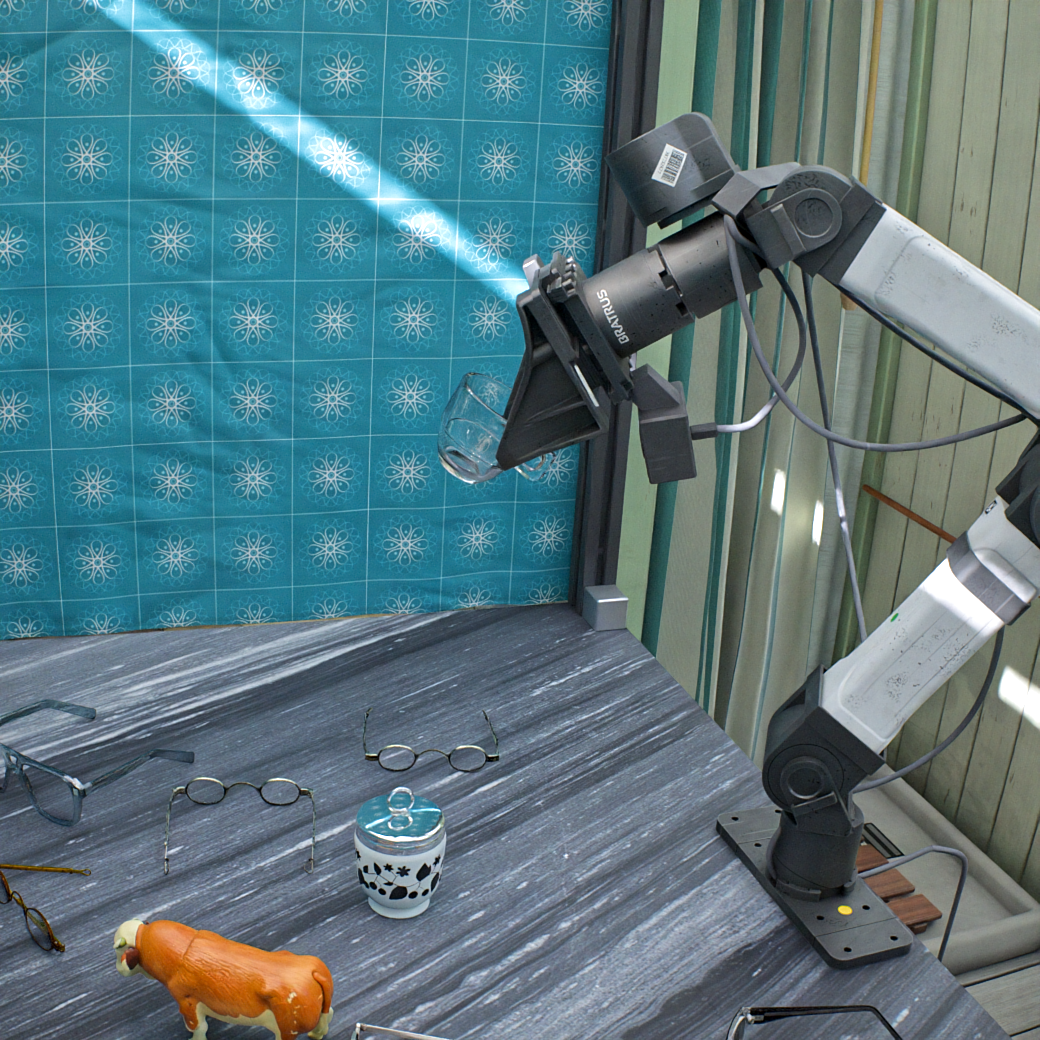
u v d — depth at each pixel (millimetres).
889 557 2676
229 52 1133
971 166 2315
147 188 1152
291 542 1317
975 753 2413
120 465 1234
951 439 820
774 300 1550
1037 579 801
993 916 2208
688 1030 790
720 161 780
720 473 1527
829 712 865
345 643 1305
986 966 2125
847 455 2682
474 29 1192
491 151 1242
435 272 1266
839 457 2679
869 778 2665
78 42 1082
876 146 2458
